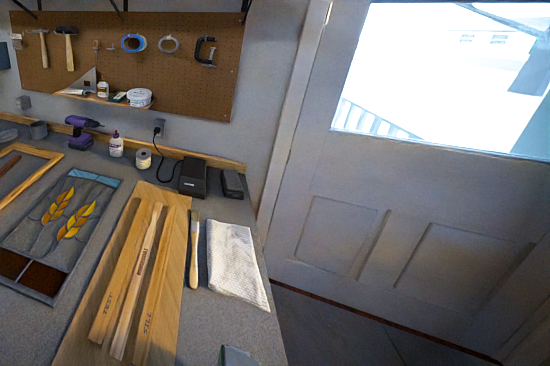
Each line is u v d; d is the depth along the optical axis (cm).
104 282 42.3
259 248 50.1
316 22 58.3
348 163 66.8
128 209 59.3
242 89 71.1
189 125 81.2
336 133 65.6
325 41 59.9
